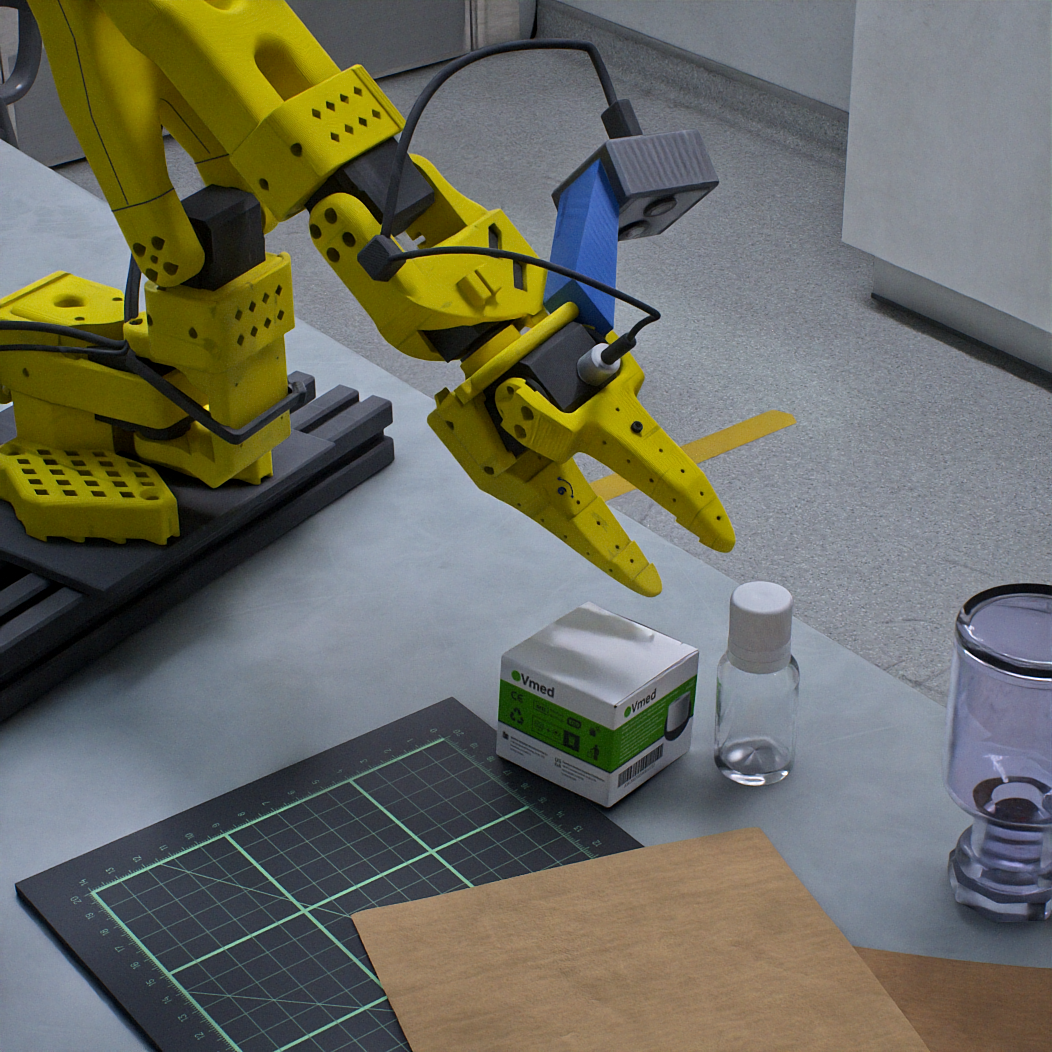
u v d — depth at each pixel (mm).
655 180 819
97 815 813
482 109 3941
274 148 793
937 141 2992
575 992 723
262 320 870
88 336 896
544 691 806
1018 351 3093
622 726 796
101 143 827
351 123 804
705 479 786
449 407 807
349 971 737
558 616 919
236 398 873
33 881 777
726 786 823
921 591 2618
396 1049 706
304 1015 719
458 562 955
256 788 819
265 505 960
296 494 980
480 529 977
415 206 810
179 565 930
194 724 859
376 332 3206
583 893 765
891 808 811
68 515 896
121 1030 720
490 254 751
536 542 968
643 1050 701
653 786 823
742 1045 702
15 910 770
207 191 865
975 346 3146
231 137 802
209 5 803
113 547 898
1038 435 2928
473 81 4059
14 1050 713
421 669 888
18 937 758
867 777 826
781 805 813
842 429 2948
